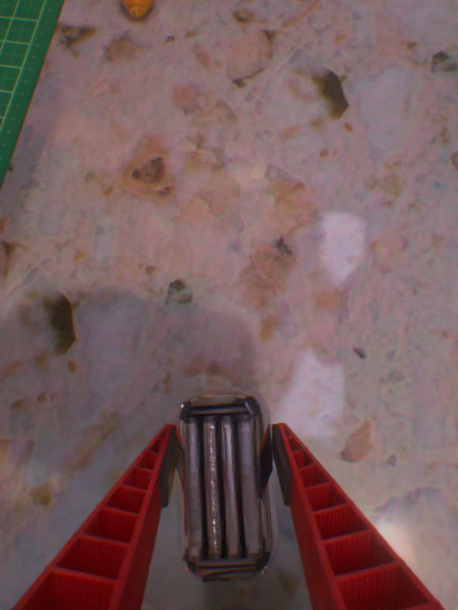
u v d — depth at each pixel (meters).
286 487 0.120
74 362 0.295
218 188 0.318
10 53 0.362
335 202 0.307
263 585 0.253
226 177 0.320
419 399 0.270
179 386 0.285
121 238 0.315
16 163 0.338
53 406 0.289
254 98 0.334
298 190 0.312
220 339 0.291
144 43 0.356
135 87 0.346
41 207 0.327
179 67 0.347
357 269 0.294
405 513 0.256
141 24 0.361
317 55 0.338
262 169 0.319
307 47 0.341
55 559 0.084
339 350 0.282
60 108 0.347
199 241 0.309
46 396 0.291
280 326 0.289
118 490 0.109
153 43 0.355
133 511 0.109
